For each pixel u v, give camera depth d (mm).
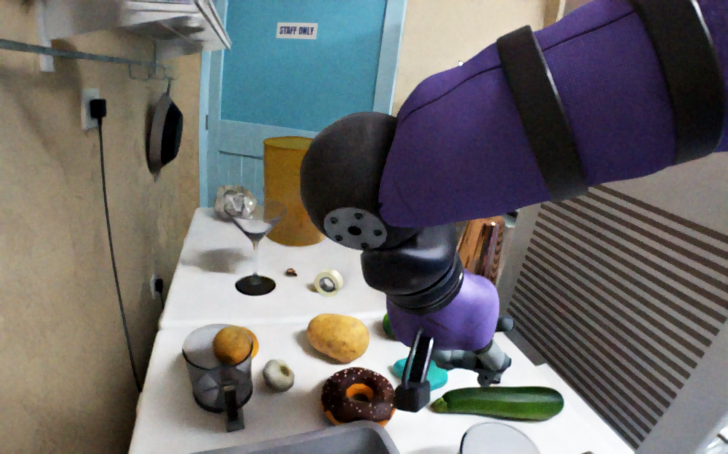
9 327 399
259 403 456
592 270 712
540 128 116
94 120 664
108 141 778
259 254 857
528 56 117
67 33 459
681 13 86
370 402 434
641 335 594
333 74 1476
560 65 110
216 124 1719
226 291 693
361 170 163
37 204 476
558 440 441
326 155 169
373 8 1332
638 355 595
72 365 571
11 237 411
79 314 621
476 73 129
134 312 997
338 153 166
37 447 431
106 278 782
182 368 487
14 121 407
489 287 267
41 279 486
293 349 569
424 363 250
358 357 538
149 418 396
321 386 504
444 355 317
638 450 574
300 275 792
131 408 877
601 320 686
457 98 132
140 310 1063
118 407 781
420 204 155
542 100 113
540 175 127
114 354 799
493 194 144
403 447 421
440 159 139
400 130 153
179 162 1768
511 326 316
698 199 497
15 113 408
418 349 259
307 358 554
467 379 550
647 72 95
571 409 497
